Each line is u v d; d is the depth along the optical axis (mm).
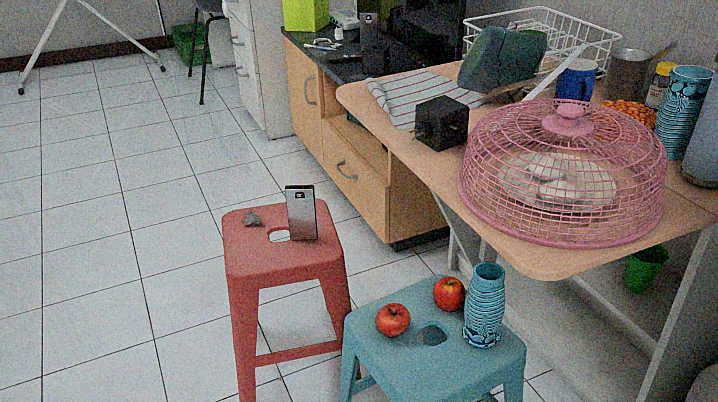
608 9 1408
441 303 1156
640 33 1343
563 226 943
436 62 1848
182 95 3230
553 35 1596
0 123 2975
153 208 2308
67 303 1870
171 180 2482
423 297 1214
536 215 970
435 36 1815
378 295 1864
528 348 1670
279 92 2650
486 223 953
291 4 2321
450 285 1157
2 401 1567
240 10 2501
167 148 2721
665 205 984
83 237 2160
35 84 3397
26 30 3507
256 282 1297
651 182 1026
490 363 1066
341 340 1447
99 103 3160
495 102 1342
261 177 2486
